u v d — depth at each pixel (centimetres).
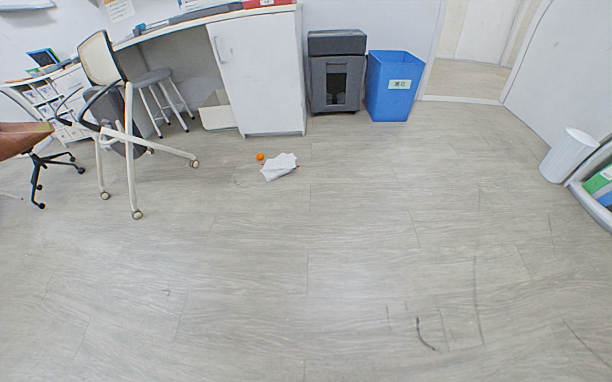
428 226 82.5
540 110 119.6
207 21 81.5
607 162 72.4
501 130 130.9
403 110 133.9
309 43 112.3
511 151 113.8
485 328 53.9
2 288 65.9
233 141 135.9
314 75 126.8
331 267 73.8
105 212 98.7
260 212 93.2
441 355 51.2
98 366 48.2
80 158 144.8
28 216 100.1
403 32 127.3
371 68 131.0
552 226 74.6
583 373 39.6
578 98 87.5
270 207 94.9
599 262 58.9
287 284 70.5
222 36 87.2
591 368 40.2
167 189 107.9
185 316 63.5
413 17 118.9
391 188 98.4
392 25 124.6
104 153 144.0
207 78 157.1
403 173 105.0
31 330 54.2
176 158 127.8
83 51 68.3
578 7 82.0
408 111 134.3
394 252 76.0
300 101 113.5
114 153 141.6
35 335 53.1
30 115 161.8
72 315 59.3
